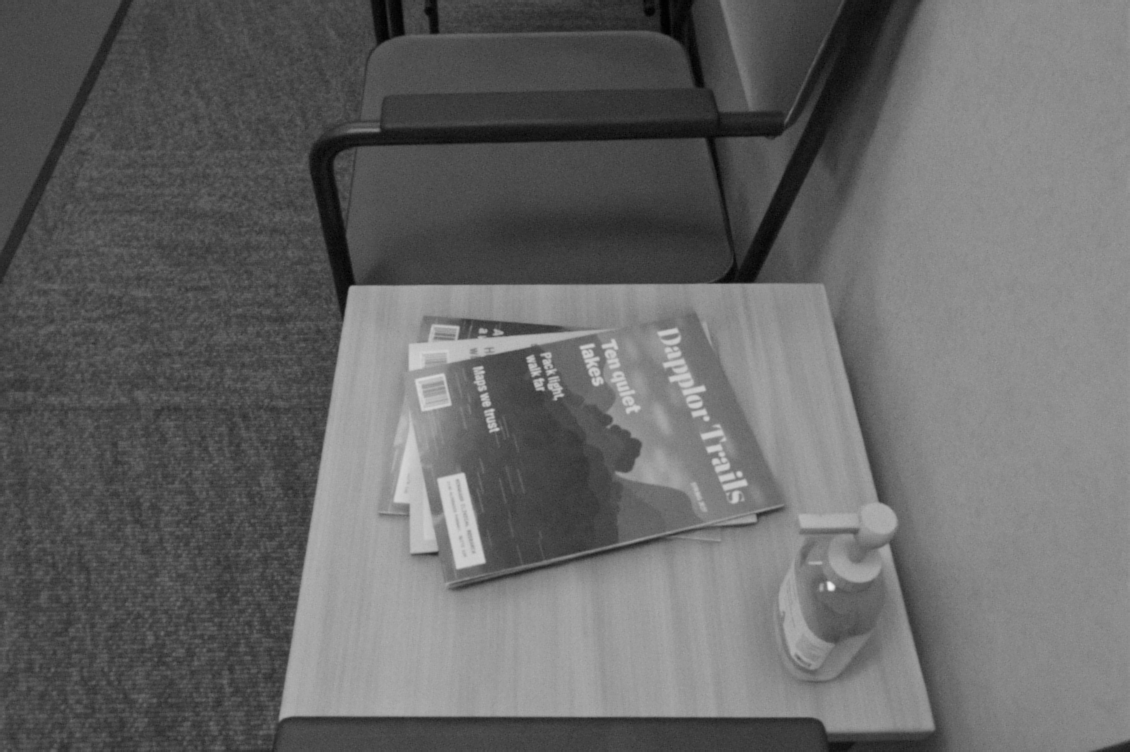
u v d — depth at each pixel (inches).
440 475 28.88
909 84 30.59
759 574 27.70
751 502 28.48
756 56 34.10
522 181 41.52
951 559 27.69
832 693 25.60
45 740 44.03
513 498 28.42
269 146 70.05
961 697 27.09
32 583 48.76
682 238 39.96
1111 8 19.73
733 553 28.10
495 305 33.94
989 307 25.22
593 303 34.07
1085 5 20.67
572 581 27.48
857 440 30.62
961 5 26.77
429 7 53.48
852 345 36.42
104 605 48.09
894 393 32.09
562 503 28.35
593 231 40.01
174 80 74.75
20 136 69.86
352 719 18.73
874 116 33.84
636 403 30.66
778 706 25.37
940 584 28.47
